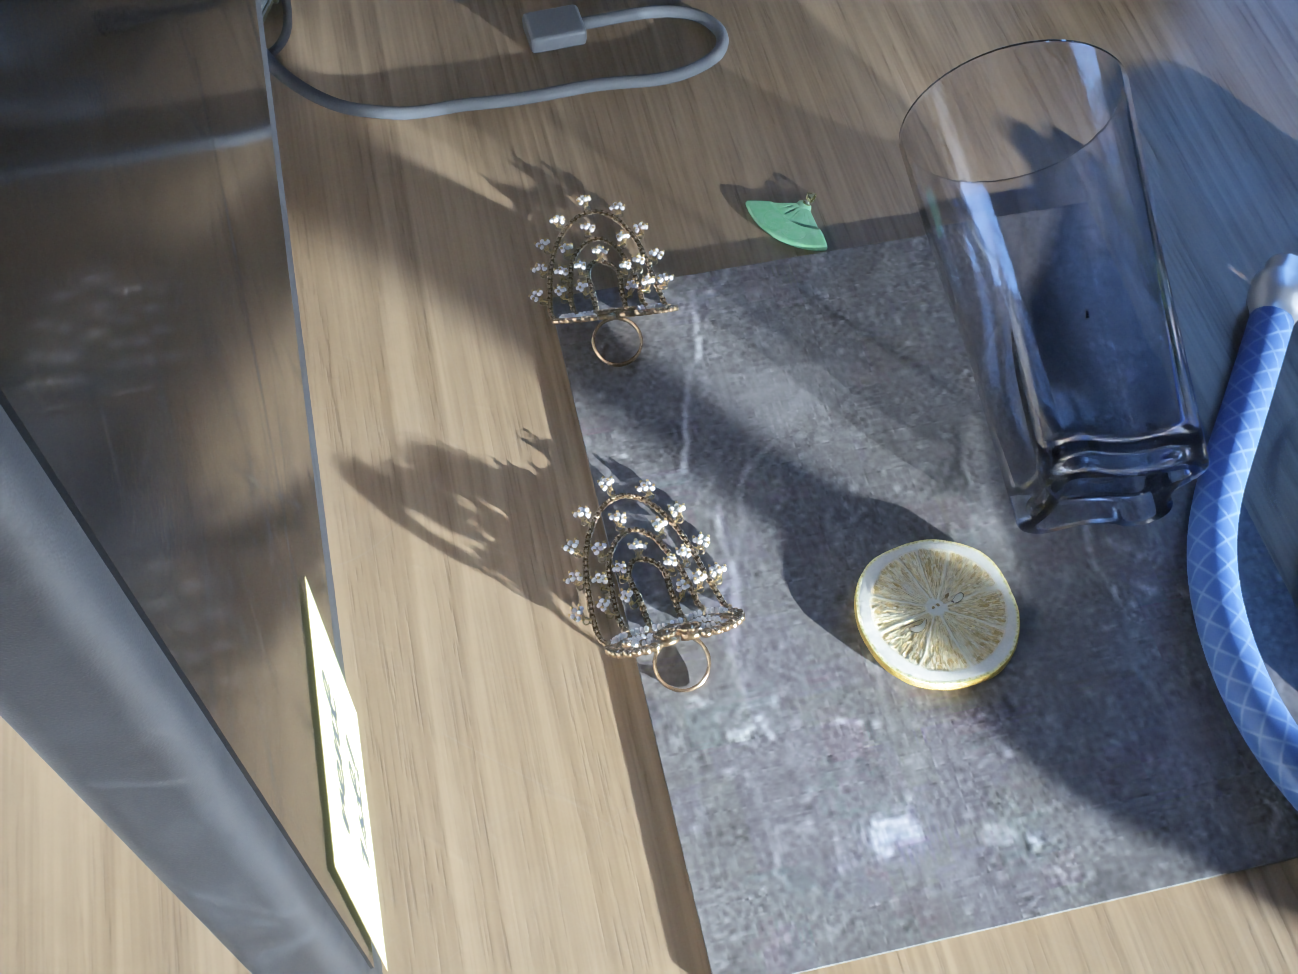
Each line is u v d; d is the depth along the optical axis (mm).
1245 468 498
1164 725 463
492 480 513
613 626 483
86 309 121
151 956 425
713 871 437
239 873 164
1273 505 511
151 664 124
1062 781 453
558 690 471
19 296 102
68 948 426
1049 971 426
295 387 278
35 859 440
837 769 454
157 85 180
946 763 456
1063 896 434
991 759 457
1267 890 439
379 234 572
